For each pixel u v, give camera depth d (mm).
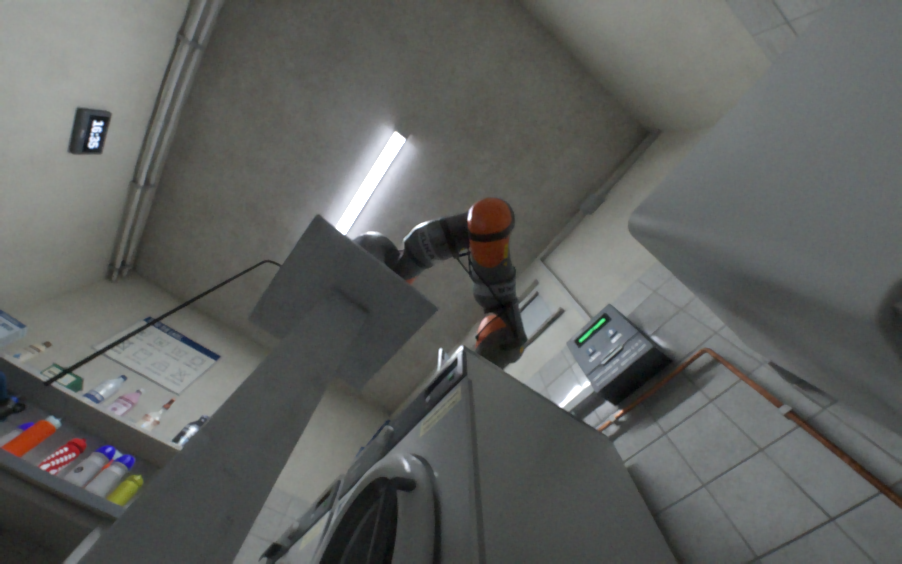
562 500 520
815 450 551
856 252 233
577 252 1804
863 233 235
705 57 1110
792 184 308
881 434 488
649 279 1193
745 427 670
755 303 377
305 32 1711
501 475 476
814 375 448
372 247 881
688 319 953
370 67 1784
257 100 1856
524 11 1662
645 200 500
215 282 2373
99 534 912
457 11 1667
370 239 916
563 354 1366
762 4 798
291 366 435
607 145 1941
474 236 797
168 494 247
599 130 1906
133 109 1578
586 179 2029
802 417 595
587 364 1066
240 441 318
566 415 811
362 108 1874
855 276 227
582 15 1391
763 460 609
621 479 720
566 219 2140
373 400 2847
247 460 310
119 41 1307
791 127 343
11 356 1353
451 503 430
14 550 1035
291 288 659
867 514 450
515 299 896
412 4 1656
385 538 375
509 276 866
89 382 1630
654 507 727
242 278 2356
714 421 730
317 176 2042
